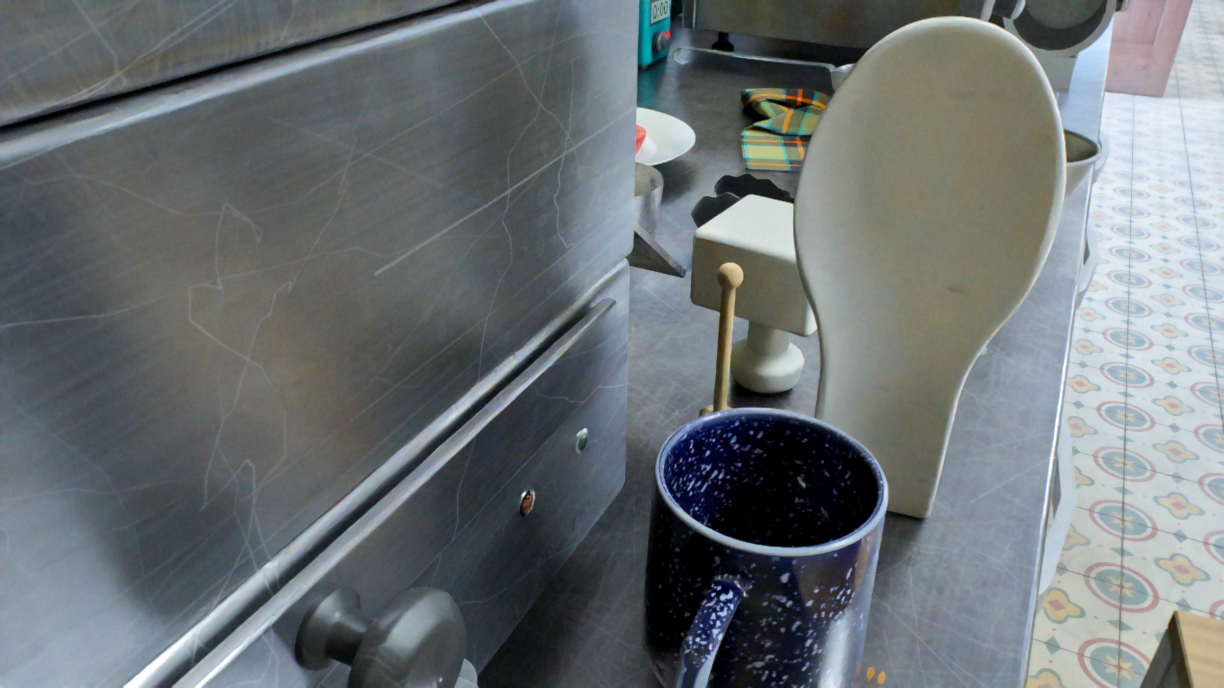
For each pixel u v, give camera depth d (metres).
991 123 0.347
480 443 0.261
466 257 0.246
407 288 0.226
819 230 0.383
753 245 0.470
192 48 0.156
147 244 0.156
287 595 0.203
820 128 0.360
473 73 0.229
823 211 0.379
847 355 0.407
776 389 0.522
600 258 0.324
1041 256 0.362
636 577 0.403
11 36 0.128
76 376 0.150
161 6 0.148
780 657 0.303
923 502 0.432
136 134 0.149
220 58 0.162
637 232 0.442
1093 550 1.721
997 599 0.395
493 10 0.231
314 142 0.186
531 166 0.266
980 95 0.343
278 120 0.176
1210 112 4.278
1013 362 0.566
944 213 0.372
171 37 0.151
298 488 0.207
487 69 0.234
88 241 0.146
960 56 0.336
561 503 0.345
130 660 0.174
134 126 0.149
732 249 0.476
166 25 0.150
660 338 0.585
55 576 0.155
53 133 0.138
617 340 0.357
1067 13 0.838
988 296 0.378
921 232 0.379
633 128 0.323
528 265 0.278
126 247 0.153
